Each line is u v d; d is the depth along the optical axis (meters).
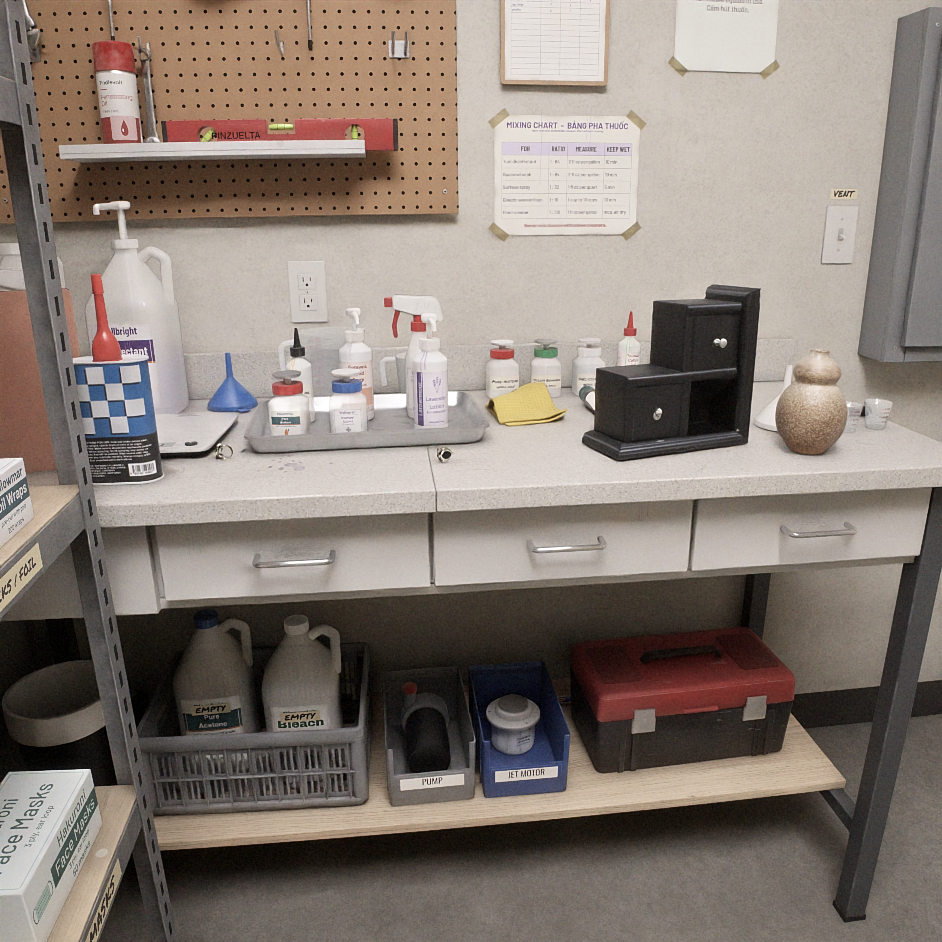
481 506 1.012
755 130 1.480
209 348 1.493
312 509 0.987
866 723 1.948
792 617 1.835
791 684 1.468
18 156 0.774
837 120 1.491
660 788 1.433
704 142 1.477
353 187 1.410
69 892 0.841
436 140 1.401
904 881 1.469
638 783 1.447
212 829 1.340
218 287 1.460
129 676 1.688
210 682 1.400
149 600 1.037
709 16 1.405
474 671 1.600
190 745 1.320
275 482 1.030
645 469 1.069
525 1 1.353
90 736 1.287
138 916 1.414
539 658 1.790
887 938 1.349
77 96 1.311
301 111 1.361
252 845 1.587
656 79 1.432
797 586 1.810
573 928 1.392
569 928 1.392
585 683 1.503
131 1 1.276
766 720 1.487
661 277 1.549
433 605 1.717
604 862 1.539
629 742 1.454
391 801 1.390
